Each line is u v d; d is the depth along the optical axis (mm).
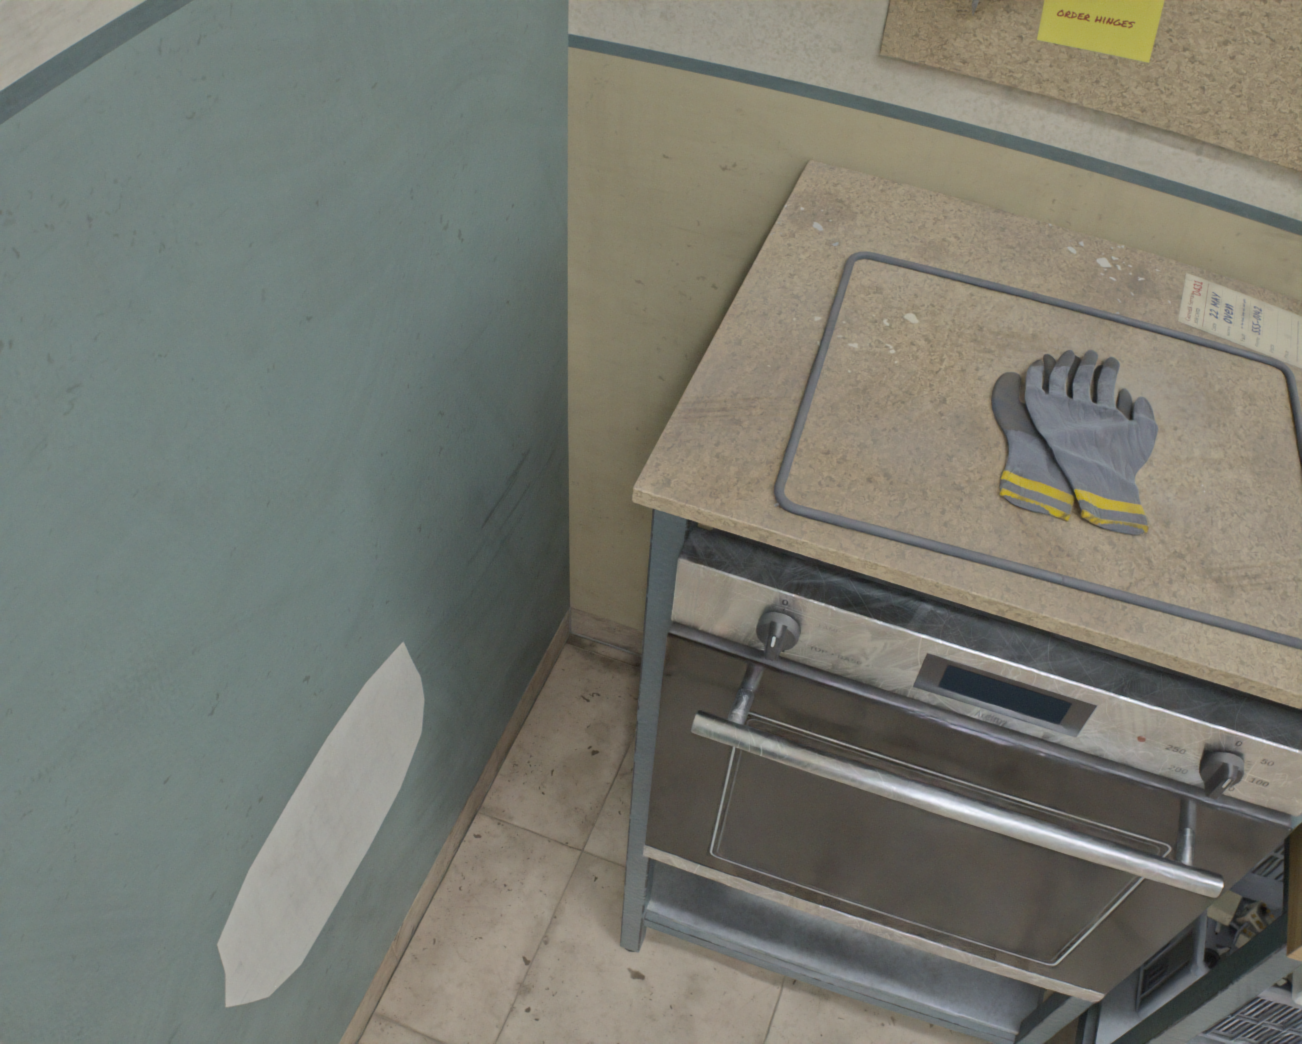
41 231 606
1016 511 903
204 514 868
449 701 1604
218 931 1083
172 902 976
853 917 1267
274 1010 1278
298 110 820
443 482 1342
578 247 1506
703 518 892
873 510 895
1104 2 1015
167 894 964
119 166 653
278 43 766
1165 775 896
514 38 1142
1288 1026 1355
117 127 639
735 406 970
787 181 1319
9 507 648
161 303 738
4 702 688
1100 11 1023
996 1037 1526
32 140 575
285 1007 1310
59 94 583
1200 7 981
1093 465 923
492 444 1466
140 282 709
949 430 966
